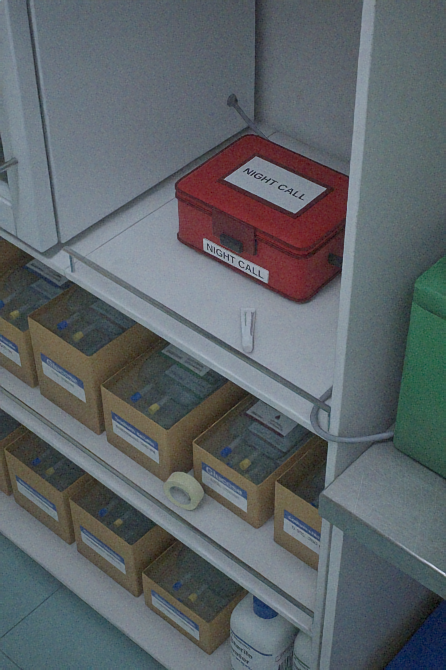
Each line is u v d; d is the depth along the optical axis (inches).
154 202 59.50
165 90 56.77
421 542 42.76
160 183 60.71
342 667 55.91
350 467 45.43
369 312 43.28
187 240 56.42
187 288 54.54
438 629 59.90
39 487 77.50
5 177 58.05
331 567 49.17
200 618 70.92
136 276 55.21
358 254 40.32
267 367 50.65
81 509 74.56
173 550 75.36
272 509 62.96
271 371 48.54
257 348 51.53
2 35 47.91
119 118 55.11
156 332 52.81
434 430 43.71
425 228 43.66
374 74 35.42
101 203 57.05
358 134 36.84
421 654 58.83
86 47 51.16
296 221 52.49
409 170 40.34
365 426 48.30
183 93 57.97
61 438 67.69
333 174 55.27
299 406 48.93
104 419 67.35
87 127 53.67
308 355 51.18
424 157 40.77
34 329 66.08
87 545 77.15
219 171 55.41
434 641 59.38
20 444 79.47
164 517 63.41
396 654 59.01
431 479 44.95
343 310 42.05
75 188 55.03
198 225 55.25
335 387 44.87
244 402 64.96
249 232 52.62
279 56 61.18
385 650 60.47
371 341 44.68
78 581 77.26
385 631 58.76
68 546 79.37
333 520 44.80
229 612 72.16
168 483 62.97
